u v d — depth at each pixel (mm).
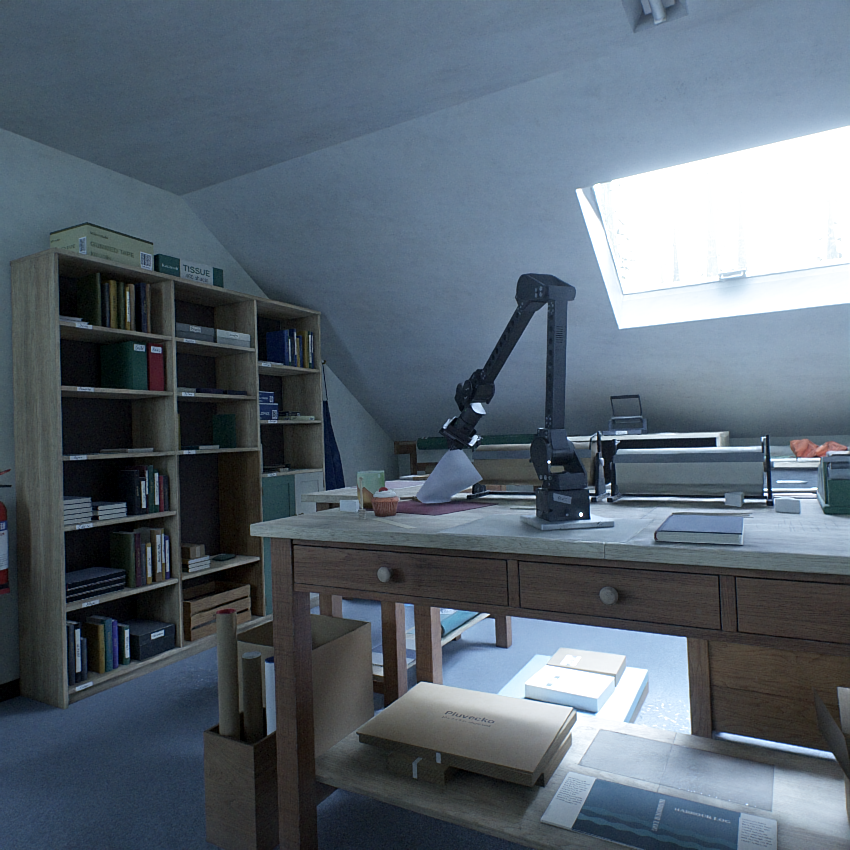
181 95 2611
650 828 1353
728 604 1093
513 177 3000
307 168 3263
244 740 1801
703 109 2518
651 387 4057
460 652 3130
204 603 3298
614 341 3781
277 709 1604
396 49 2353
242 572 3711
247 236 3811
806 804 1427
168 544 3139
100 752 2236
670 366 3843
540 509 1420
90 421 3119
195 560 3296
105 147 3040
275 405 3936
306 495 2426
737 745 1701
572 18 2212
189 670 3016
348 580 1501
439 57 2412
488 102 2718
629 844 1303
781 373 3656
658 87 2490
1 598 2742
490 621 3629
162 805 1893
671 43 2346
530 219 3182
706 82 2430
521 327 1585
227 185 3503
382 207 3357
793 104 2418
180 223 3662
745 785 1511
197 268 3344
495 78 2569
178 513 3147
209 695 2708
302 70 2465
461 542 1304
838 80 2311
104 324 2910
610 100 2580
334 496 2358
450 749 1594
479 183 3077
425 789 1543
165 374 3185
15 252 2854
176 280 3185
